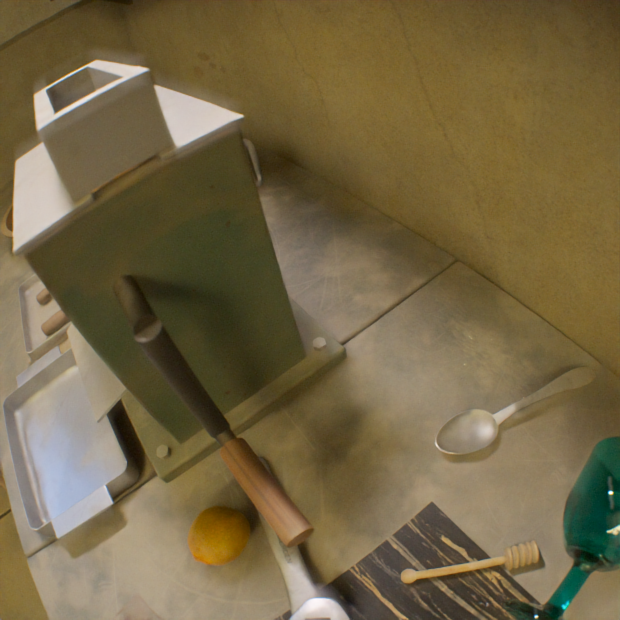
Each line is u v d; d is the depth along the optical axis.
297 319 0.451
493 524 0.300
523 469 0.325
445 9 0.292
